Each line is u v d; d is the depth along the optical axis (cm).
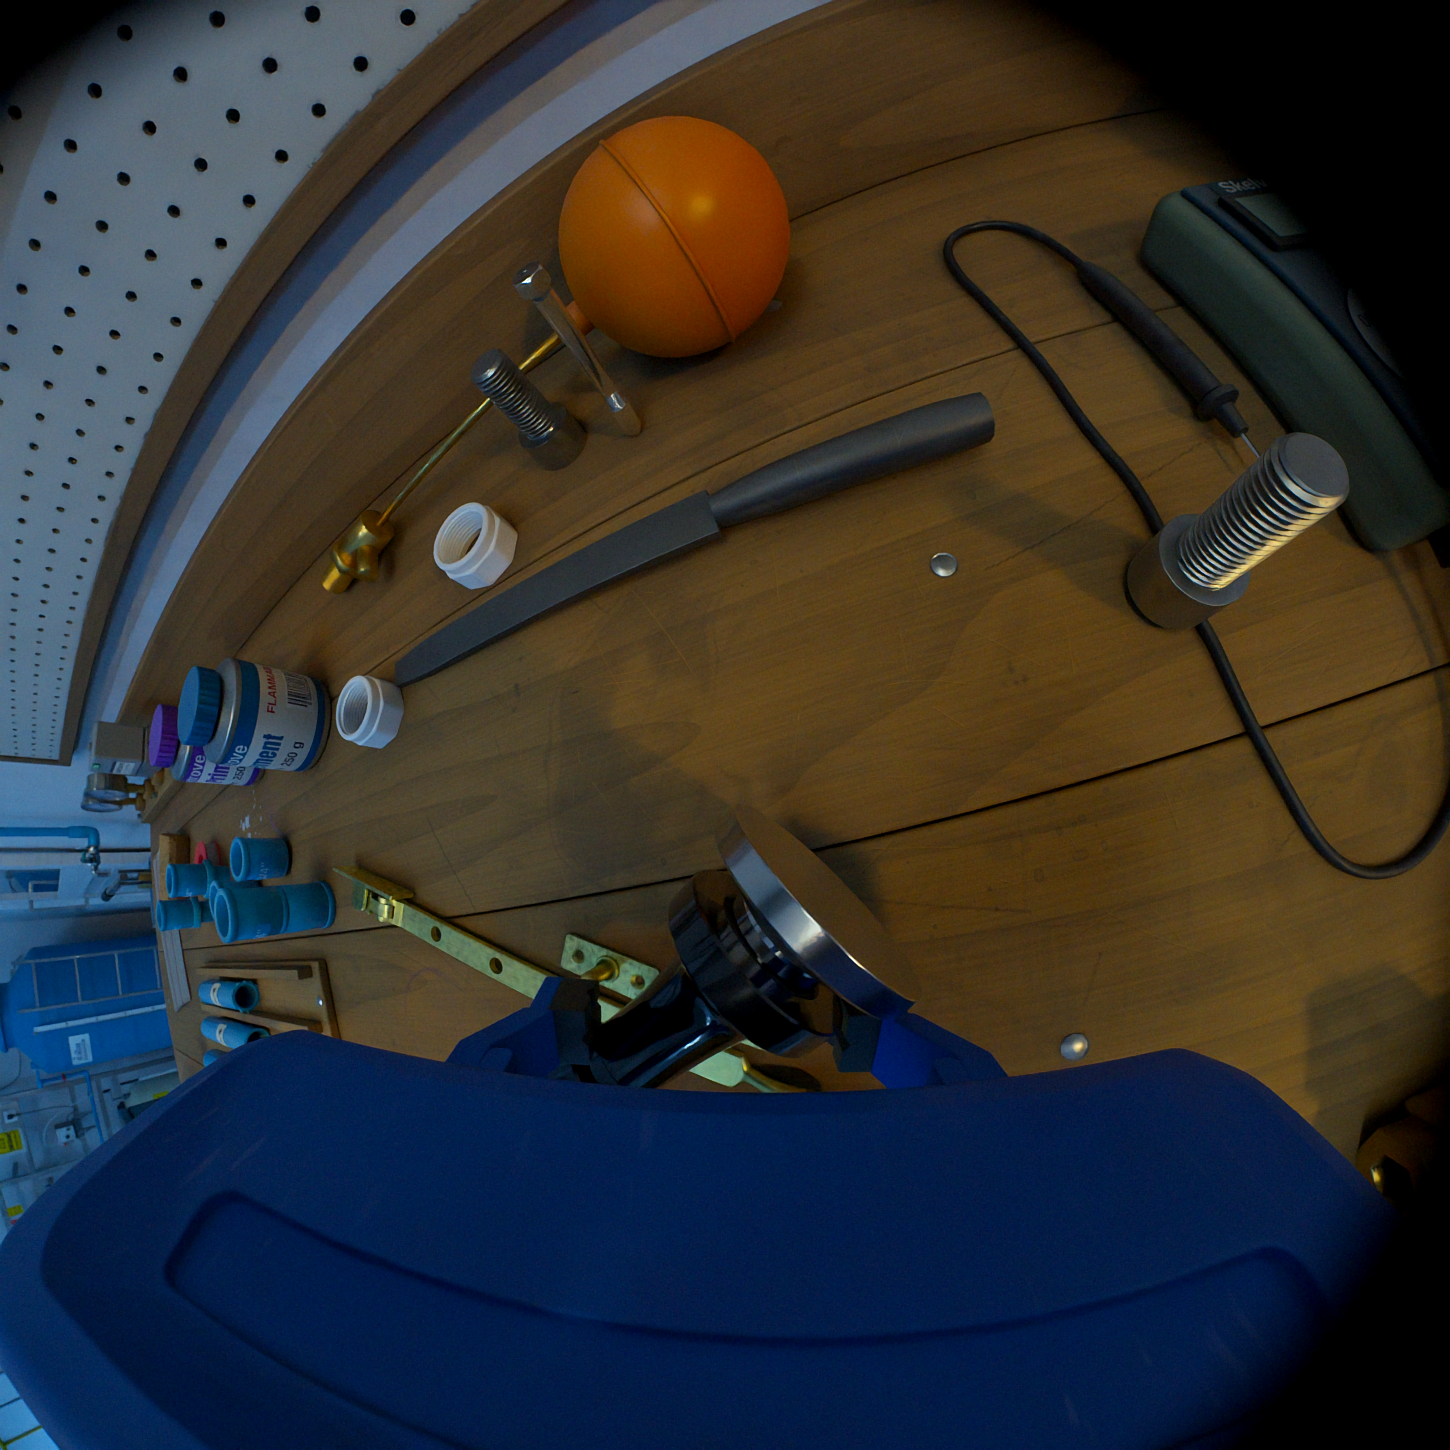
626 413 17.5
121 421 17.0
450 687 24.3
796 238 14.6
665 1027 10.0
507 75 8.4
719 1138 5.7
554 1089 7.1
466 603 24.2
